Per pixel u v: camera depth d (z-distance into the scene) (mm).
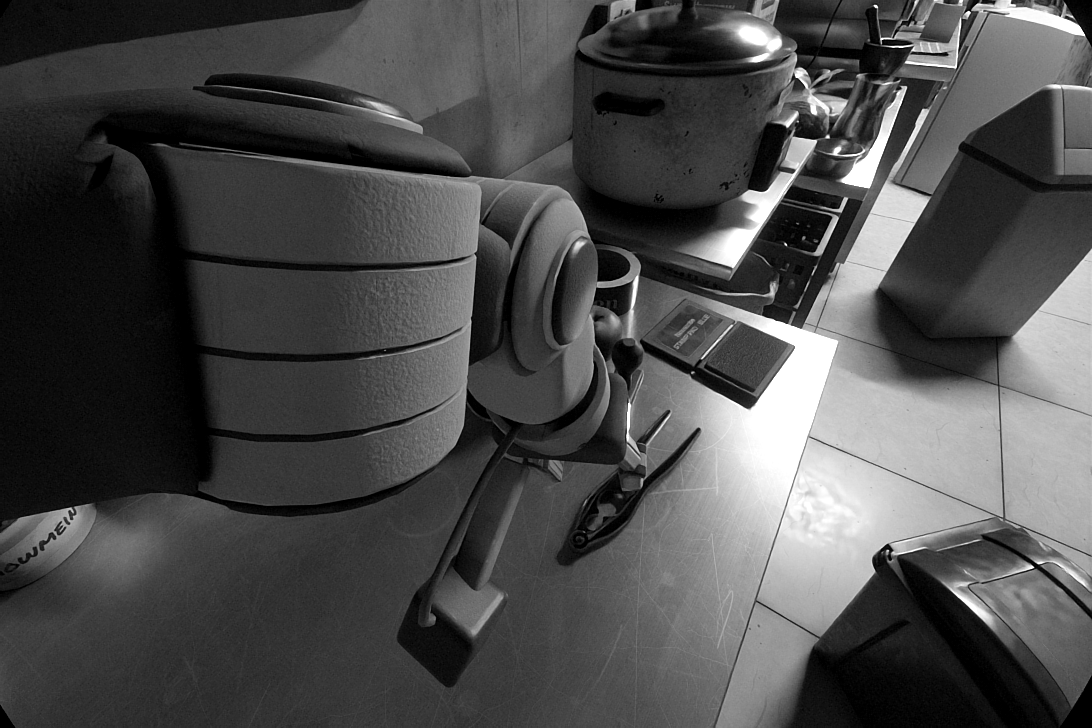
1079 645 604
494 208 87
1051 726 544
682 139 624
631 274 568
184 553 381
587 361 140
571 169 884
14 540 338
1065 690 562
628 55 609
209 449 51
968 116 2359
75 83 367
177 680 315
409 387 56
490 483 152
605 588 349
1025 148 1376
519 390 129
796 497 1316
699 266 648
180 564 374
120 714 302
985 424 1473
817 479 1355
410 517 398
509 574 360
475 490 134
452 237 55
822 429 1484
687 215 733
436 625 130
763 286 1058
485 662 317
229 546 384
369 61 566
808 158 933
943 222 1669
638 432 454
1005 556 726
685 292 617
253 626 338
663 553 367
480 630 130
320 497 54
